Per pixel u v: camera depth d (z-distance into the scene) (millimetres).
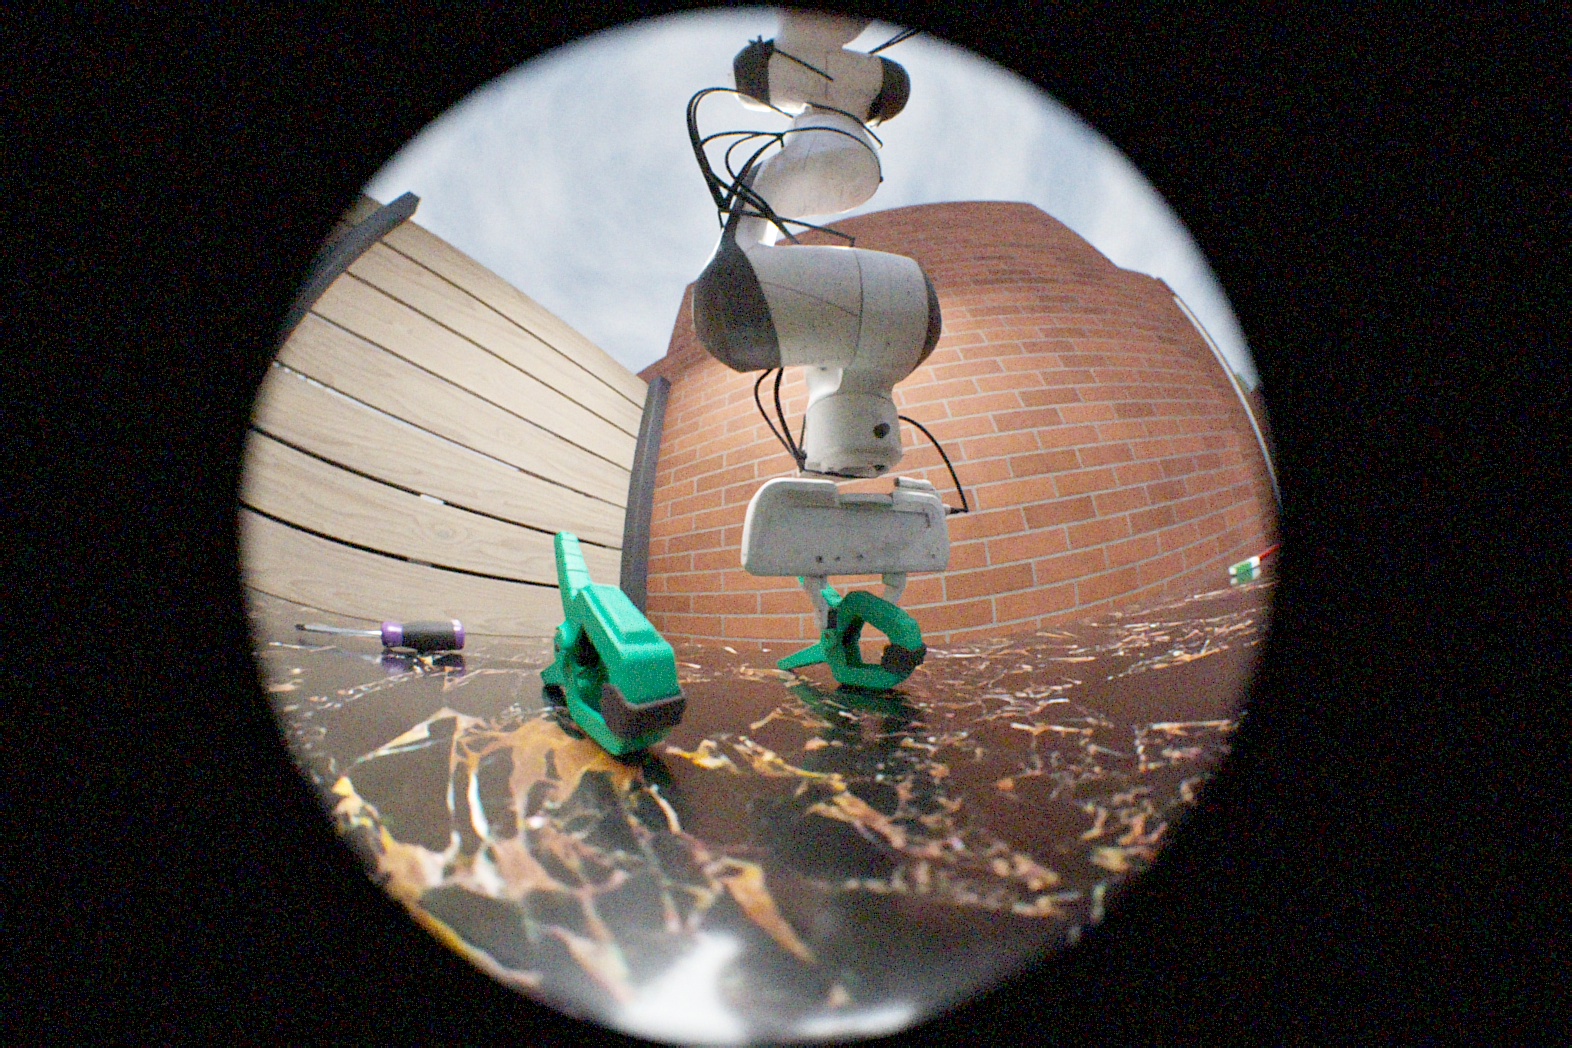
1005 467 497
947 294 636
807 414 248
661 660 110
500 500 539
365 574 204
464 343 397
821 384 229
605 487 868
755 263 127
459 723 73
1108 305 305
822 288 129
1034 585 420
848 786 79
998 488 499
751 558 206
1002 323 534
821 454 232
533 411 629
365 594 198
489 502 511
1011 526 471
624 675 93
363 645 78
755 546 206
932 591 529
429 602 340
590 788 68
